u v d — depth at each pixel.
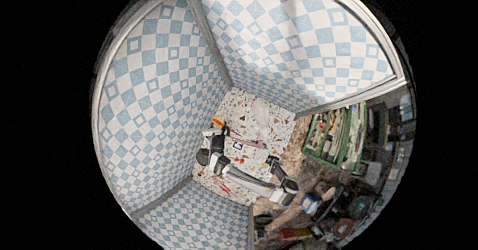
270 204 1.112
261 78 0.438
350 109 0.612
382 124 0.684
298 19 0.119
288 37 0.176
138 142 0.129
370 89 0.120
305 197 1.081
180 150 0.376
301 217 0.966
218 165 0.275
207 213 0.300
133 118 0.110
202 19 0.168
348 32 0.073
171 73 0.204
